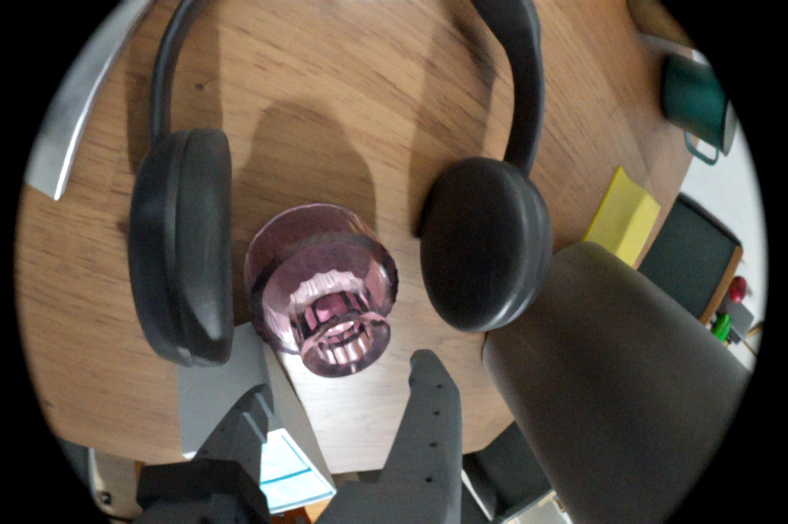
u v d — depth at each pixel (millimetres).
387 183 167
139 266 70
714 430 99
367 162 156
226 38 98
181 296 75
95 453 1071
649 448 125
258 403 96
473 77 151
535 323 234
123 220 117
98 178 101
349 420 272
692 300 584
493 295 137
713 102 159
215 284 79
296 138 136
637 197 281
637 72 191
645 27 155
